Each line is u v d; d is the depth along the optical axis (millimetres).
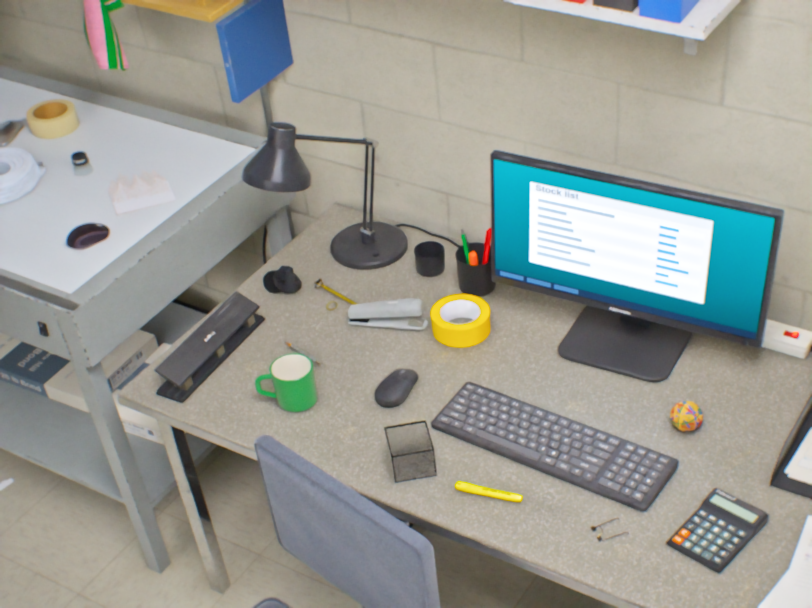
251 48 2781
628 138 2571
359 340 2675
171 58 3143
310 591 3079
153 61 3186
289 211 3256
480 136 2776
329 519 2165
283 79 2984
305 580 3105
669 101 2463
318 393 2560
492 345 2634
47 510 3342
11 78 3296
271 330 2721
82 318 2562
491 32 2581
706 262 2349
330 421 2496
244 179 2547
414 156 2920
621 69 2474
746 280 2332
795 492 2267
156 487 3059
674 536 2204
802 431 2377
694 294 2404
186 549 3207
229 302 2694
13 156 2907
